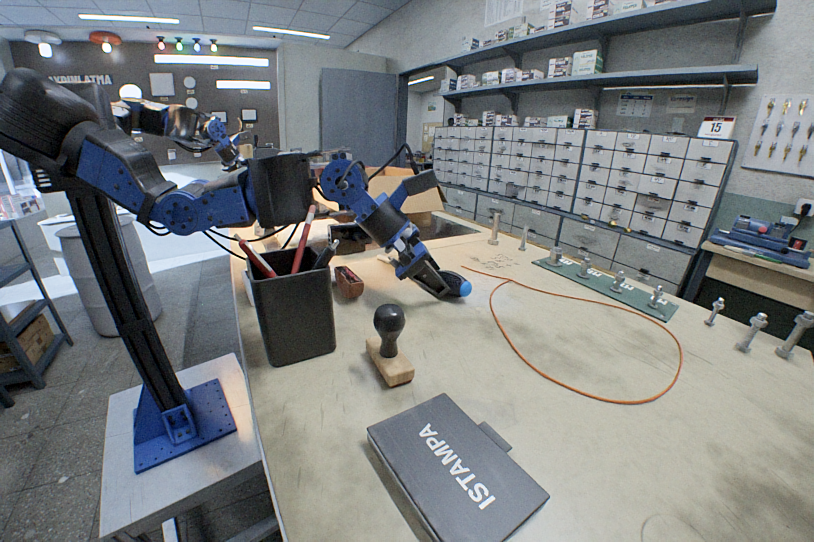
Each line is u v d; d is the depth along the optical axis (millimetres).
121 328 470
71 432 932
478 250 605
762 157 996
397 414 208
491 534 128
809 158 850
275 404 225
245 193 342
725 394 224
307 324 265
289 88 3148
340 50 3257
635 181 1395
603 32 1427
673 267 1224
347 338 318
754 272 847
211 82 2655
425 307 386
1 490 651
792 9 770
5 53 1630
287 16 3254
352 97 3324
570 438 199
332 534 138
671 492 149
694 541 120
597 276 493
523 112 2133
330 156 3518
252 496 863
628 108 1483
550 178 1867
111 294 451
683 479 156
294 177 344
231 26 3383
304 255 311
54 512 652
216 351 1571
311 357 282
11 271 1070
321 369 270
